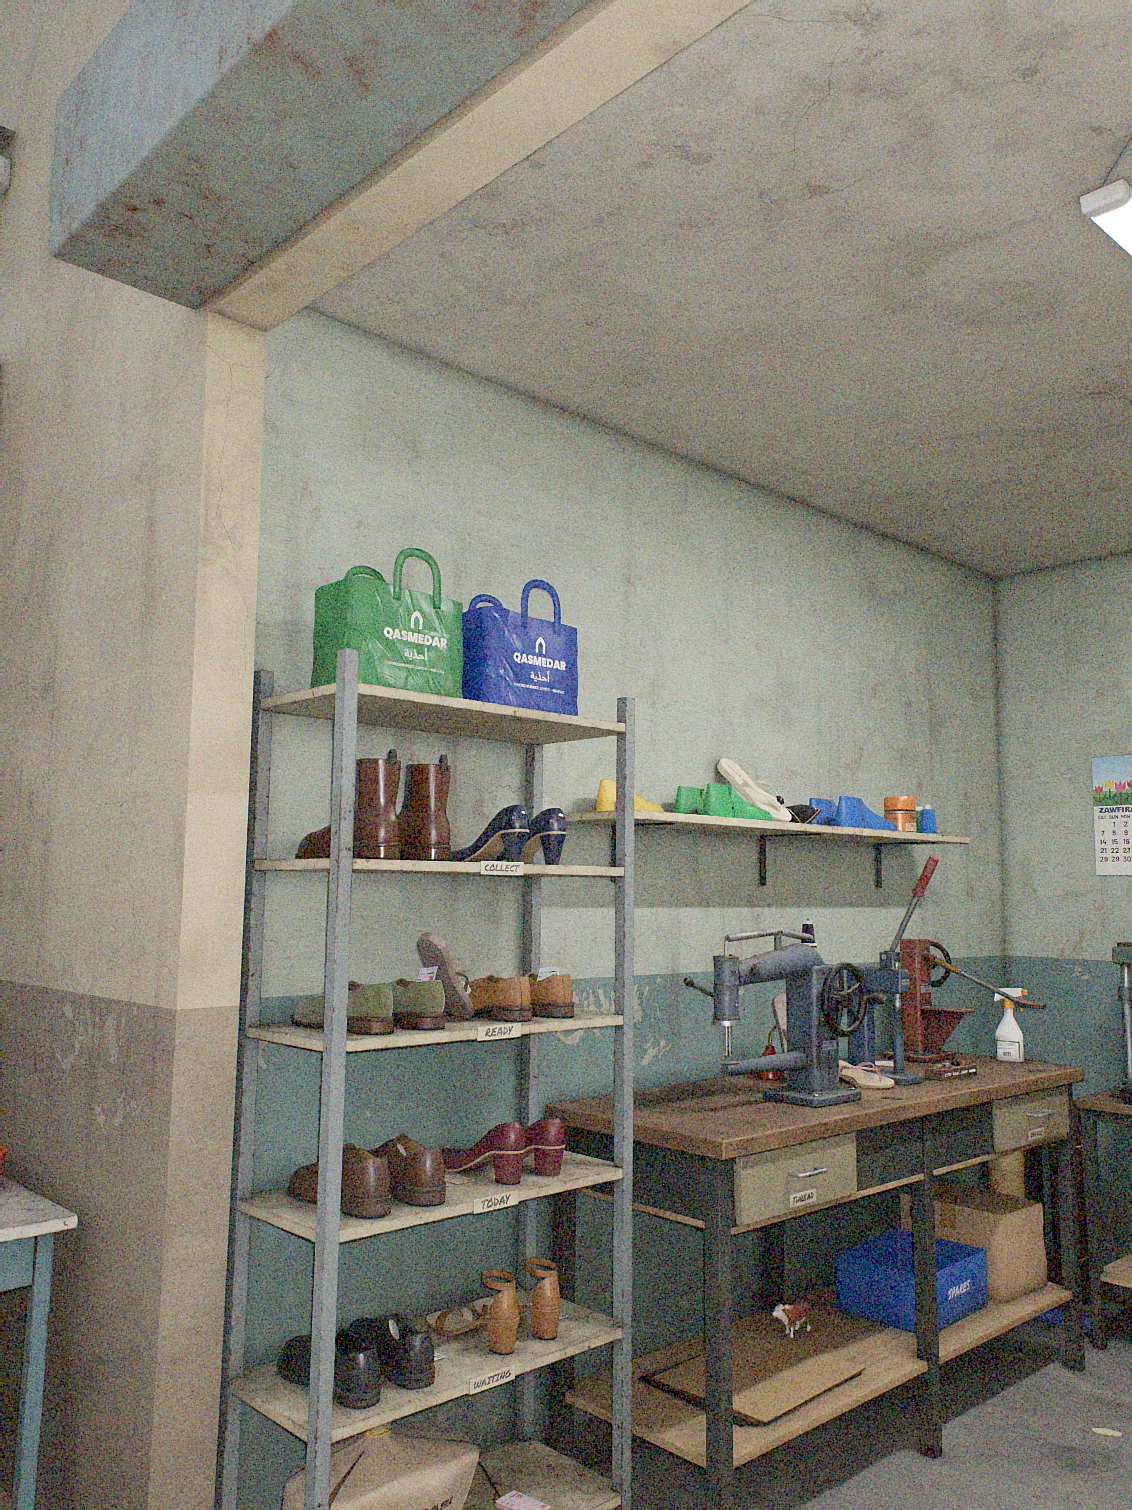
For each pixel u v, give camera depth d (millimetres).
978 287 2420
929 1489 2779
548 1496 2437
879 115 1896
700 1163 2545
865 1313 3241
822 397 2950
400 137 1755
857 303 2485
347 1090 2463
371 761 2215
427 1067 2606
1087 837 4265
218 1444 2214
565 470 3033
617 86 1610
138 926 2245
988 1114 3244
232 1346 2218
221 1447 2205
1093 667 4300
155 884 2207
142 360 2454
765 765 3523
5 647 2936
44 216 2972
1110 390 2904
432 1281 2576
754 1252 3325
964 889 4277
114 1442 2123
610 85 1608
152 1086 2143
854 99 1859
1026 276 2377
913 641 4158
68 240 2050
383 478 2638
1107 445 3253
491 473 2859
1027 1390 3340
